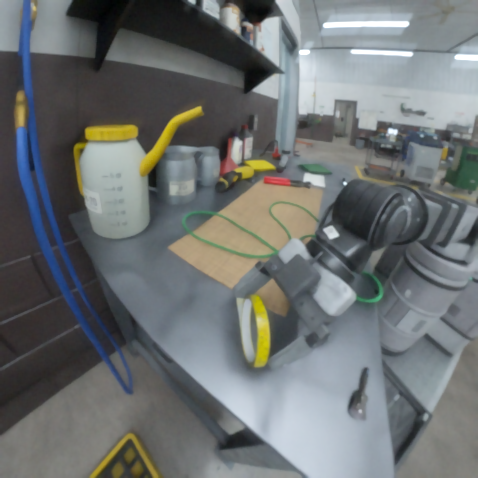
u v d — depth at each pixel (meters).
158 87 0.616
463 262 0.227
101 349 0.270
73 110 0.411
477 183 1.508
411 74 4.663
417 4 2.368
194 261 0.321
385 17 3.376
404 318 0.303
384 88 5.566
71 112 0.407
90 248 0.322
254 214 0.497
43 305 0.340
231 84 0.985
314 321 0.104
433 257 0.285
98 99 0.460
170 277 0.279
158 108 0.631
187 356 0.144
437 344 0.261
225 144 1.022
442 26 2.589
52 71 0.350
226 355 0.145
